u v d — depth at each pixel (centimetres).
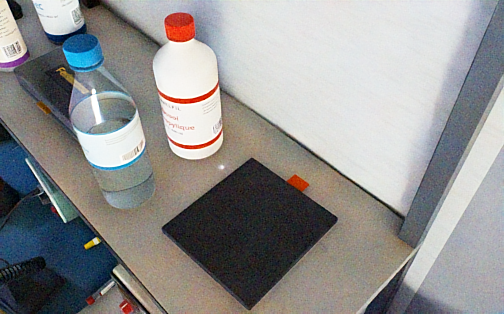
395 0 38.9
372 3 40.8
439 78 39.8
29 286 76.9
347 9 43.3
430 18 37.4
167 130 56.6
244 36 57.8
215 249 48.9
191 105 51.6
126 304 73.2
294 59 53.0
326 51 48.4
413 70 41.4
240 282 46.3
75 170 57.2
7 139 104.3
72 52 38.7
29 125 62.5
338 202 54.6
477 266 48.8
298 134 60.6
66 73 64.2
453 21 36.1
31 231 87.8
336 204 54.4
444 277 54.0
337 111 52.3
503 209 42.3
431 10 37.0
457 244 49.3
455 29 36.3
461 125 37.1
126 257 49.1
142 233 51.2
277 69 56.4
